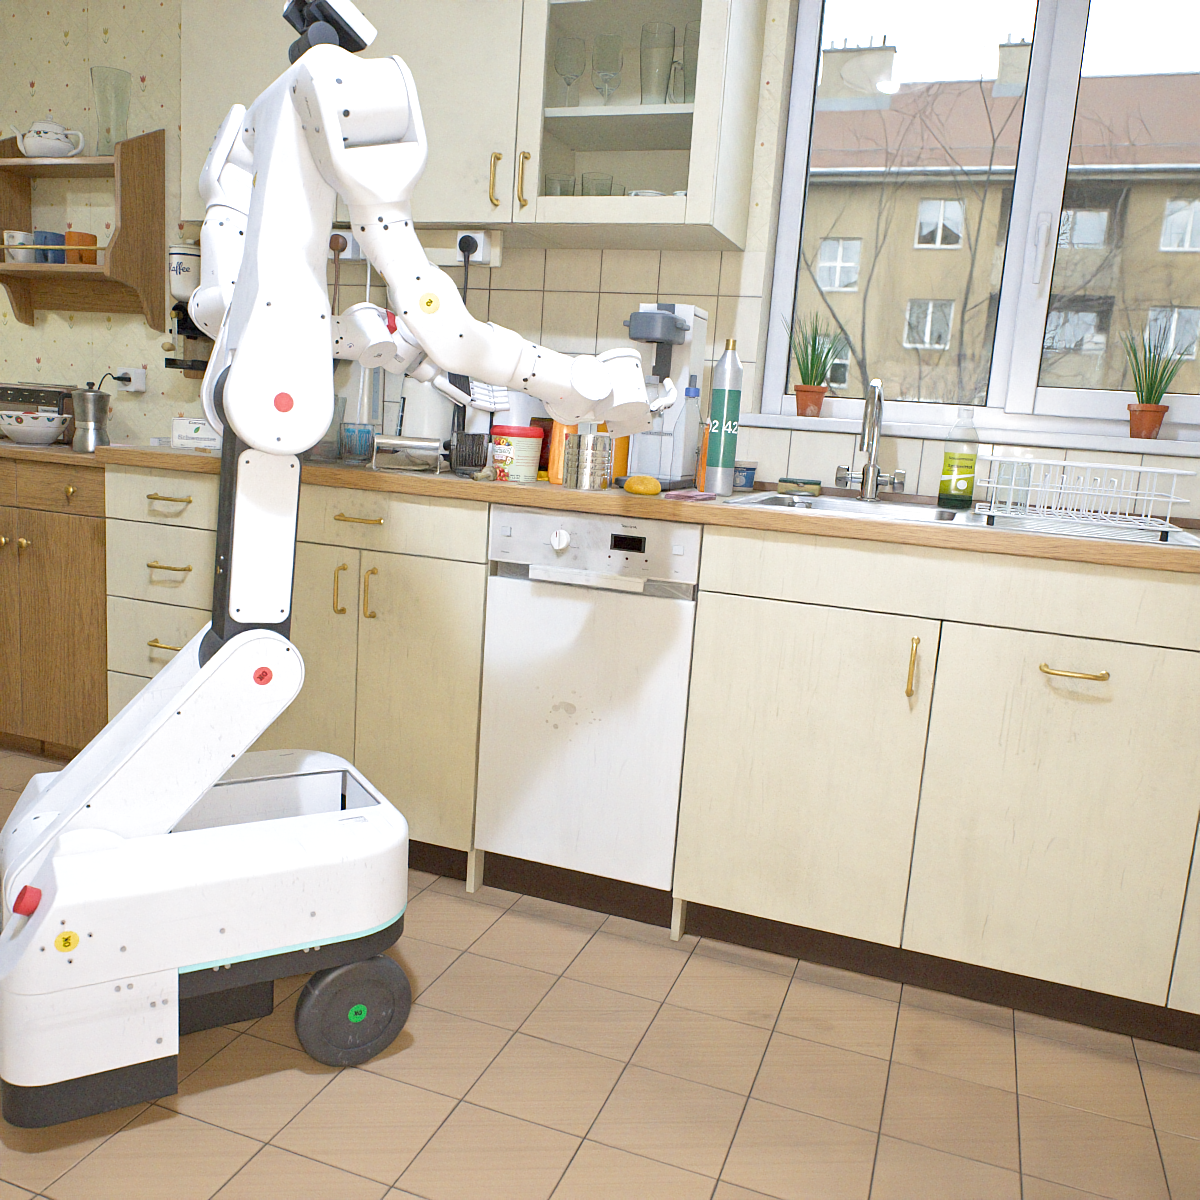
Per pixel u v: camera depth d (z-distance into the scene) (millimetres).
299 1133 1521
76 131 2986
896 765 1940
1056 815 1856
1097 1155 1594
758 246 2461
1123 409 2315
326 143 1385
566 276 2622
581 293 2615
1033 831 1873
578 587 2111
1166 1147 1624
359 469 2265
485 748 2230
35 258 3007
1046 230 2275
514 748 2206
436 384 2092
